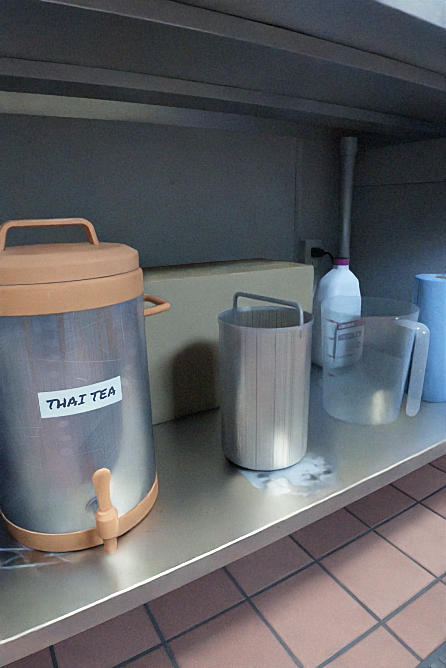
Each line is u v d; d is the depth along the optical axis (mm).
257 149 1190
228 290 888
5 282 441
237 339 650
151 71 735
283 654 615
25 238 938
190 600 712
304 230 1347
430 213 1110
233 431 703
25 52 620
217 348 908
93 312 478
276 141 1216
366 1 416
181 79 783
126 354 527
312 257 1333
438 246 1107
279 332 628
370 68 657
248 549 574
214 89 820
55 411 484
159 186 1070
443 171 1058
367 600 703
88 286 466
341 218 1295
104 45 610
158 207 1082
